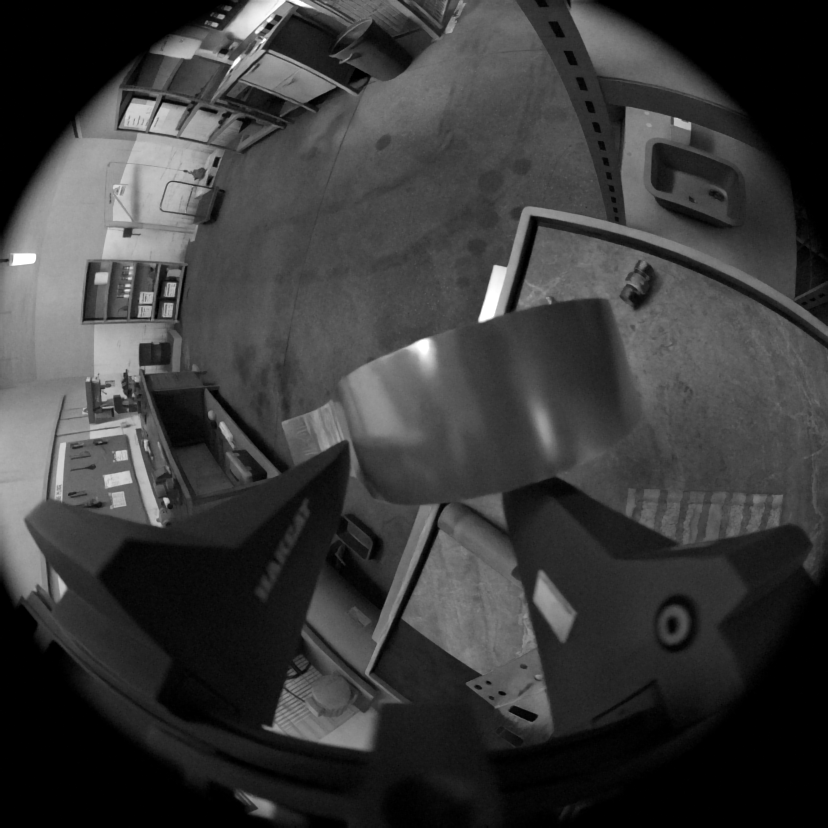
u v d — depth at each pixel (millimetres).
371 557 1826
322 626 1287
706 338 155
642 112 368
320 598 1402
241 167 2751
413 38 1203
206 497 1556
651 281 175
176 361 4242
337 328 1802
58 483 1552
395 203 1470
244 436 2339
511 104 1000
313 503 69
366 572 1875
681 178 370
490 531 252
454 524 264
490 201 1171
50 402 2383
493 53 953
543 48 786
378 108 1466
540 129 961
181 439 2917
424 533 311
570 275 213
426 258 1398
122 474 2134
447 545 305
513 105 996
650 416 188
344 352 1781
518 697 258
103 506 1703
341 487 87
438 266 1365
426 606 331
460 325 1334
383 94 1428
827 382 82
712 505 153
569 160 929
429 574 323
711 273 146
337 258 1762
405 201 1431
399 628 366
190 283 3858
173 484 1523
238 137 2951
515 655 263
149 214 3301
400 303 1513
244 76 1175
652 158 355
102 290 3196
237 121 2525
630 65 113
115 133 1846
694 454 167
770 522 109
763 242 286
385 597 1799
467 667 304
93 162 1944
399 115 1380
